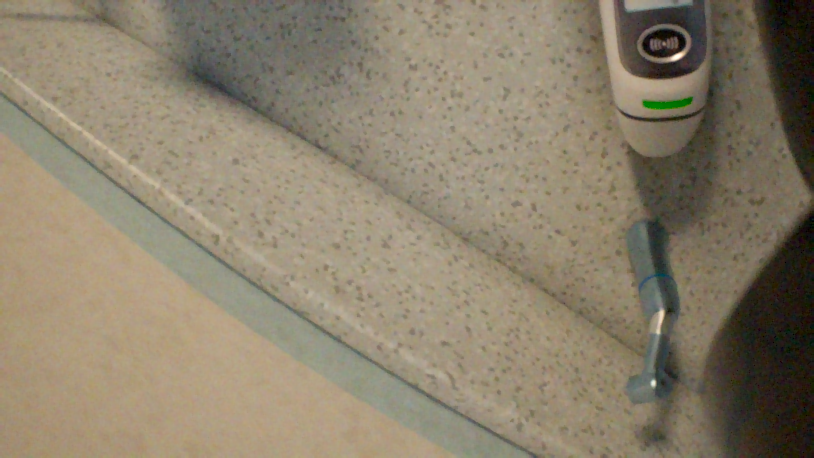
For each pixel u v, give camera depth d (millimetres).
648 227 183
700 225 180
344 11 186
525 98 181
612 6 125
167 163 171
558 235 210
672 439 189
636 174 180
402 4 176
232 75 224
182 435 128
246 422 142
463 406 165
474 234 227
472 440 177
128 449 116
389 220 211
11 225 144
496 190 210
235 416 141
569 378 188
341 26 190
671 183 176
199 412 136
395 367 165
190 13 211
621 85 138
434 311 182
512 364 179
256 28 204
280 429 146
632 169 180
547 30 162
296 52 205
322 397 162
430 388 165
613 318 224
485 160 203
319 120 222
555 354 196
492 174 206
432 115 200
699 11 115
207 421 135
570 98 174
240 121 216
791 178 153
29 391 111
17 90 163
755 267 179
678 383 226
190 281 170
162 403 132
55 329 129
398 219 215
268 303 181
